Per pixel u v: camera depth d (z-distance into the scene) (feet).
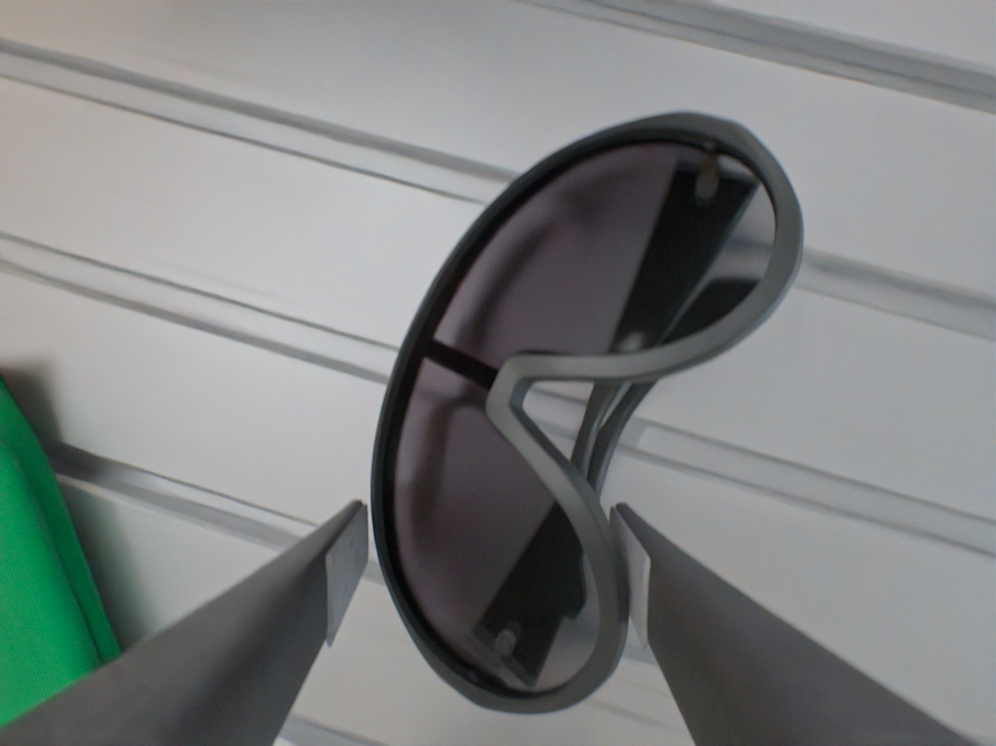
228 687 0.259
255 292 0.593
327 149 0.623
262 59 0.586
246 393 0.597
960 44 0.528
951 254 0.533
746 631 0.296
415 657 0.589
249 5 0.585
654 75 0.552
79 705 0.230
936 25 0.529
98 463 0.656
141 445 0.609
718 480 0.560
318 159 0.587
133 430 0.609
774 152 0.545
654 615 0.388
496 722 0.584
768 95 0.544
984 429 0.535
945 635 0.543
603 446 0.547
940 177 0.532
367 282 0.583
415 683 0.590
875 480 0.545
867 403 0.543
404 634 0.589
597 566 0.425
